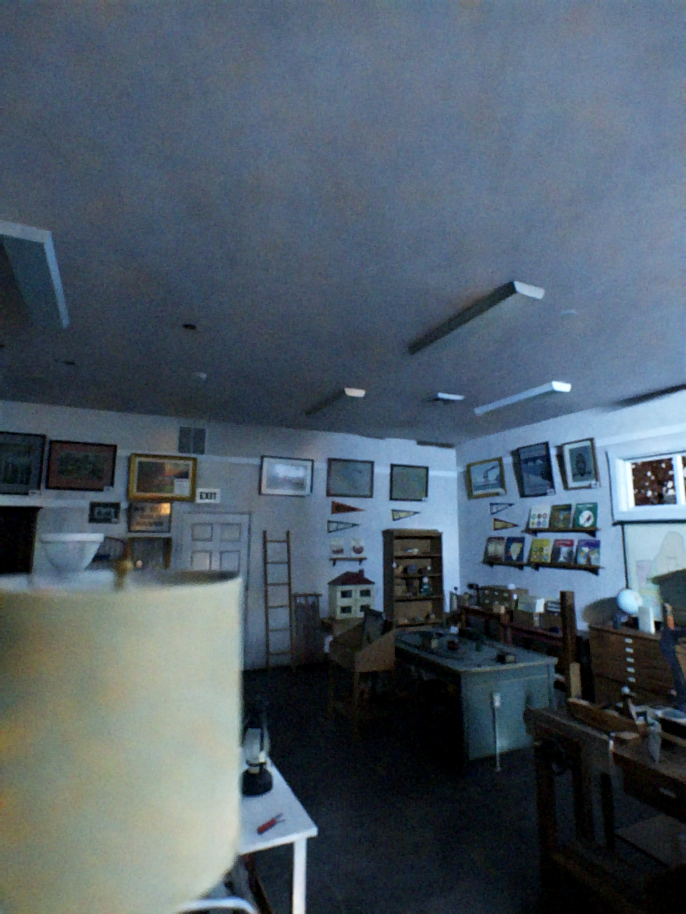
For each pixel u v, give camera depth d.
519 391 5.386
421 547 7.955
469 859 2.771
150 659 0.490
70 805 0.443
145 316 3.576
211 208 2.384
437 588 7.768
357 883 2.575
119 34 1.555
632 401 5.614
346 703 4.757
